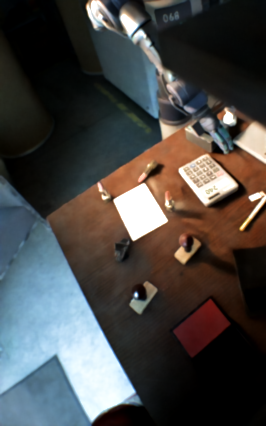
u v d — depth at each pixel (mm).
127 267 588
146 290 534
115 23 500
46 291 1340
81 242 648
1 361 1149
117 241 632
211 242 589
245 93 131
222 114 837
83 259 619
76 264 614
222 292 521
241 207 628
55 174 1850
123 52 1770
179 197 676
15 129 1865
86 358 1115
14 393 1048
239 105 140
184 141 794
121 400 993
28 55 2811
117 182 744
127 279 572
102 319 529
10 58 1650
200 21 166
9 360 1149
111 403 990
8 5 2655
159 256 591
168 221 640
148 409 418
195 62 151
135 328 508
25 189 1815
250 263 528
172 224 633
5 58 1602
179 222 633
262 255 533
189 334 473
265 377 417
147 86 1758
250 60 128
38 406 1006
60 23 2595
